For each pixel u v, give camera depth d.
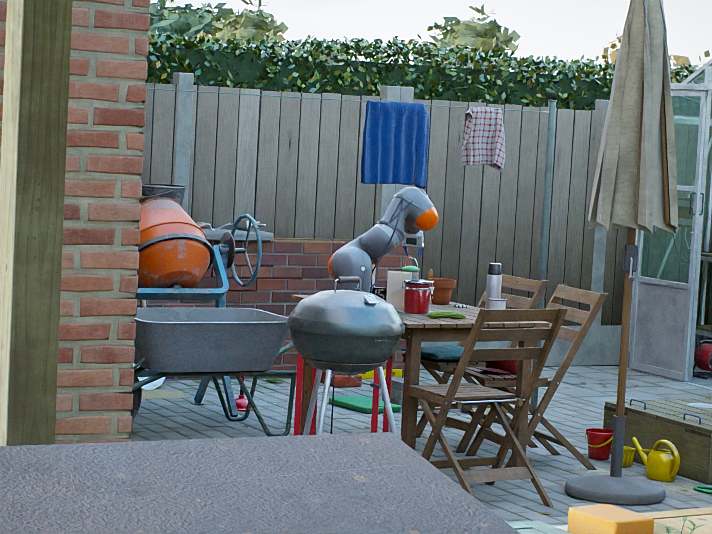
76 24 4.881
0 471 0.554
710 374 12.606
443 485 0.597
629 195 8.014
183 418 9.705
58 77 3.471
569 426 10.129
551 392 8.683
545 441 9.147
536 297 9.253
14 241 3.462
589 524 3.784
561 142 12.504
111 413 5.040
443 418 7.913
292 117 11.535
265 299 11.260
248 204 11.450
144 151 11.088
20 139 3.447
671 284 12.271
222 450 0.599
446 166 12.101
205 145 11.273
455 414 10.318
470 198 12.206
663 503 8.124
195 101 11.212
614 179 8.012
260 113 11.430
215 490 0.565
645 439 9.030
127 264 5.015
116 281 5.008
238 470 0.584
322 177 11.674
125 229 5.004
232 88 11.318
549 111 10.328
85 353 4.985
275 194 11.531
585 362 12.771
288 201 11.579
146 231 9.548
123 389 5.048
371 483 0.590
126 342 5.040
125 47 4.953
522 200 12.402
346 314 7.342
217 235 11.027
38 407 3.516
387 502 0.576
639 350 12.590
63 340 4.951
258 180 11.463
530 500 8.051
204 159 11.279
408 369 8.247
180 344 8.934
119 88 4.962
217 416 9.825
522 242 12.436
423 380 11.645
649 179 7.969
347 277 7.526
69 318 4.956
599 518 3.757
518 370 8.543
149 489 0.558
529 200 12.429
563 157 12.524
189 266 9.550
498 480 7.915
